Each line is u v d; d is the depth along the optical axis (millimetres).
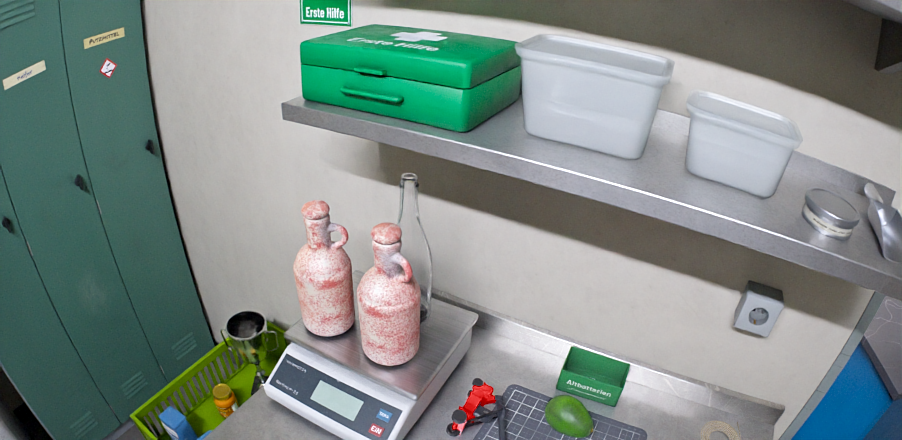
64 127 1145
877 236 456
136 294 1557
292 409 855
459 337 927
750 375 830
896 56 407
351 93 706
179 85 1344
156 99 1451
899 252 429
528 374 984
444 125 669
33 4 905
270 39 1074
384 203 1120
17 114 980
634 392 932
